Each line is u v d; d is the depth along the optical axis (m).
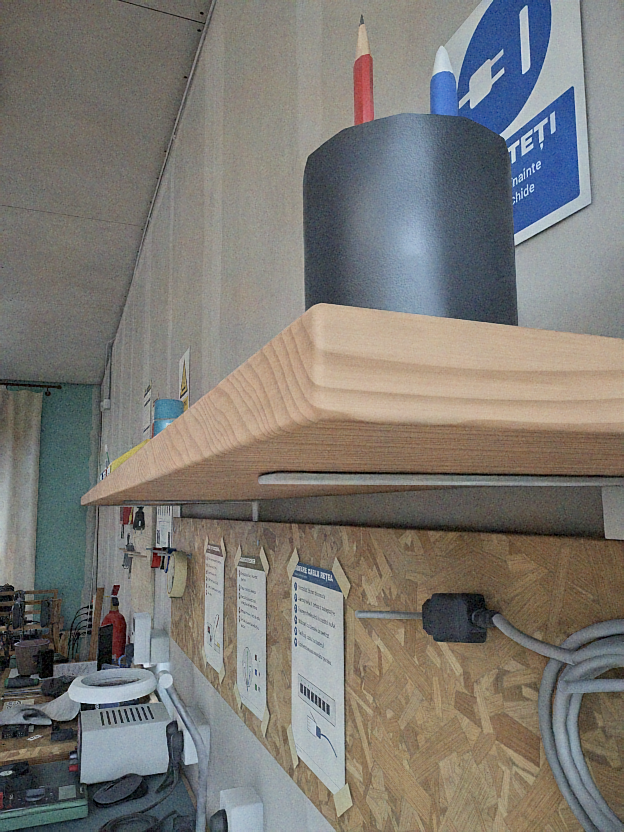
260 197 1.028
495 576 0.398
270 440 0.131
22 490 5.394
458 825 0.423
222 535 1.085
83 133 1.998
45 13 1.517
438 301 0.205
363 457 0.176
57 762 1.440
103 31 1.575
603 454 0.173
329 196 0.225
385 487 0.426
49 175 2.246
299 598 0.717
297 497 0.753
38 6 1.496
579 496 0.363
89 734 1.317
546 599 0.356
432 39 0.540
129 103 1.853
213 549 1.136
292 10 0.911
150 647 1.671
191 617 1.307
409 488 0.452
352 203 0.217
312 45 0.824
